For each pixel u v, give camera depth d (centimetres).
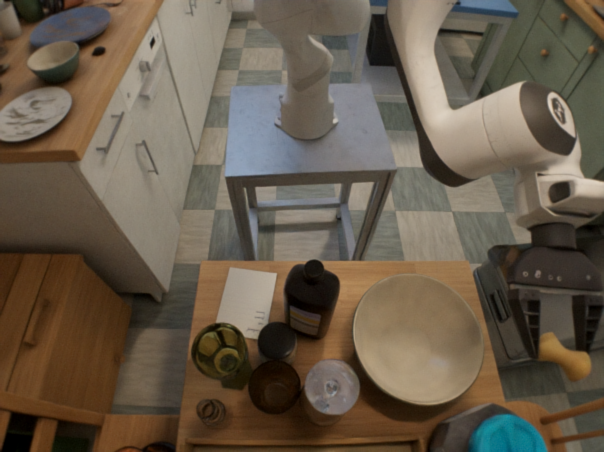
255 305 73.2
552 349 37.8
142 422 84.8
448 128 43.5
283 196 182.9
